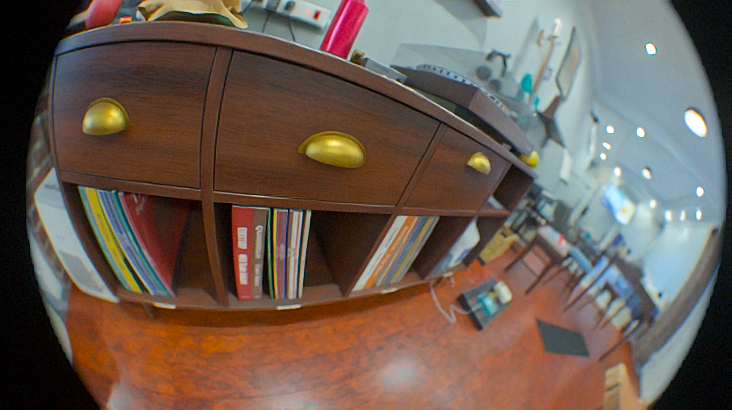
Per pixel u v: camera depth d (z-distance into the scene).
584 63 1.198
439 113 0.318
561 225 2.372
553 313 1.192
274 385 0.401
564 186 3.272
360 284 0.603
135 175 0.157
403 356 0.656
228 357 0.403
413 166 0.375
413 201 0.436
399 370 0.597
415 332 0.774
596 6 0.595
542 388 0.559
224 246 0.410
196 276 0.398
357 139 0.294
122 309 0.256
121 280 0.208
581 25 0.867
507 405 0.487
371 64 0.405
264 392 0.367
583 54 1.108
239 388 0.339
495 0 0.553
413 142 0.342
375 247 0.476
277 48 0.173
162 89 0.134
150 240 0.248
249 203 0.273
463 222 0.654
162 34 0.095
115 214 0.164
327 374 0.504
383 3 0.502
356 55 0.230
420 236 0.579
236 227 0.306
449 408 0.479
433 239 0.750
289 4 0.362
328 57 0.203
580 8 0.740
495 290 1.109
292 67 0.199
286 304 0.477
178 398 0.191
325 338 0.619
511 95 1.002
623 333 1.126
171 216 0.364
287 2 0.366
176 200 0.401
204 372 0.317
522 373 0.657
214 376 0.326
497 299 1.151
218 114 0.189
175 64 0.129
